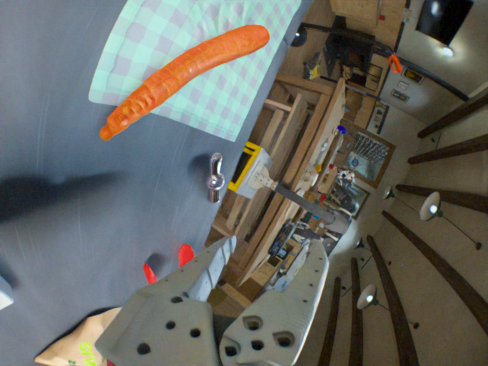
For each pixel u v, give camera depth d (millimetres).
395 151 4079
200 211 247
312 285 69
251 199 1689
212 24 111
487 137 829
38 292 82
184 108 142
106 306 167
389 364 1038
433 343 714
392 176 4189
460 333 490
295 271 5514
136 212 156
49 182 77
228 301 3602
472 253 837
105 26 60
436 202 1132
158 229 193
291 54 1703
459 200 1257
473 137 1246
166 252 226
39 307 83
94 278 138
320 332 3366
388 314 1782
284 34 184
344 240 5029
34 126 57
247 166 1281
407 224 2791
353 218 4998
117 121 91
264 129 2119
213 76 146
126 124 95
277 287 6266
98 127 93
